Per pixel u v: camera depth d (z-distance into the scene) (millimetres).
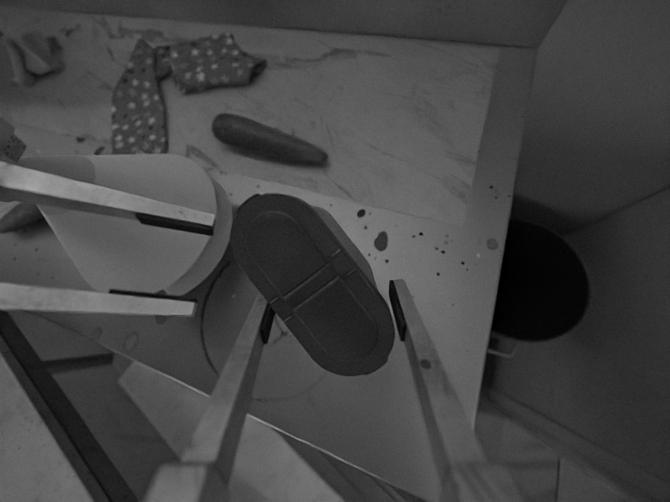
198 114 400
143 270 220
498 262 272
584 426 557
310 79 386
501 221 284
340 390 260
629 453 457
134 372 890
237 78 388
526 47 345
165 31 474
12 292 96
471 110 329
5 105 483
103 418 1177
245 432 783
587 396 569
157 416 836
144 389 867
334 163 337
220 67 388
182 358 294
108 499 313
